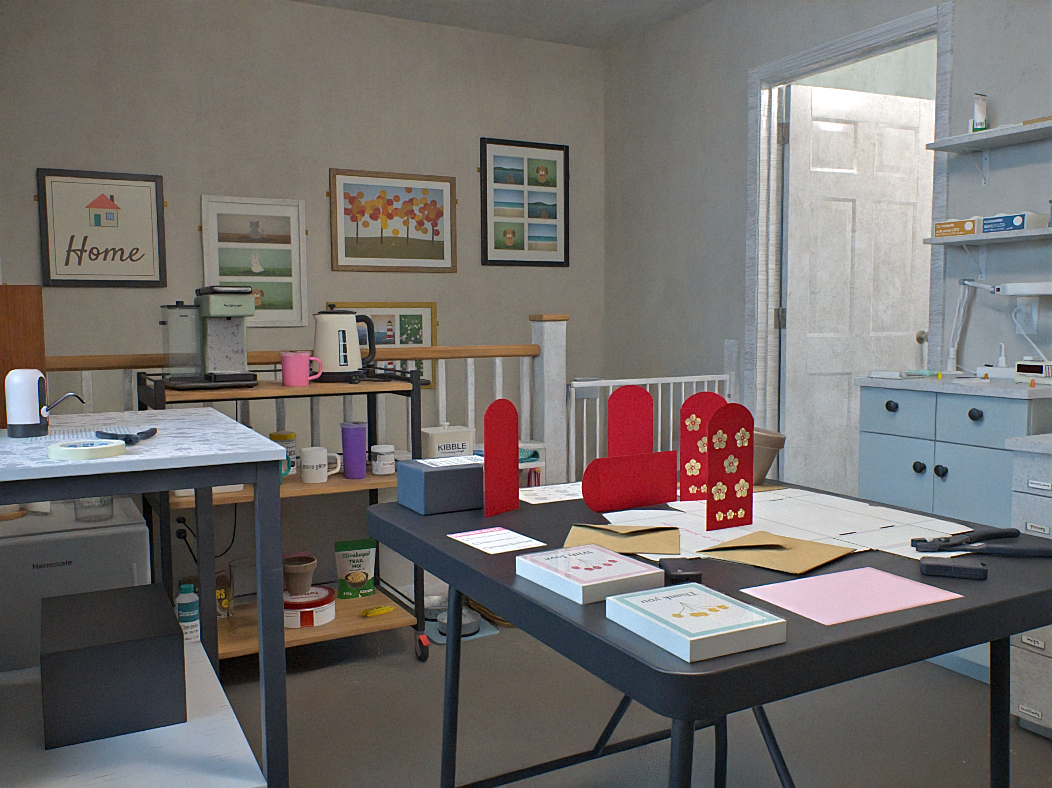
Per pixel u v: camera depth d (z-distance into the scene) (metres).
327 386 2.686
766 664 0.867
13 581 2.282
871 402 2.875
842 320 4.067
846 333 4.087
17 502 1.433
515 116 4.601
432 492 1.496
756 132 3.854
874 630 0.942
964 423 2.593
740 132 3.953
